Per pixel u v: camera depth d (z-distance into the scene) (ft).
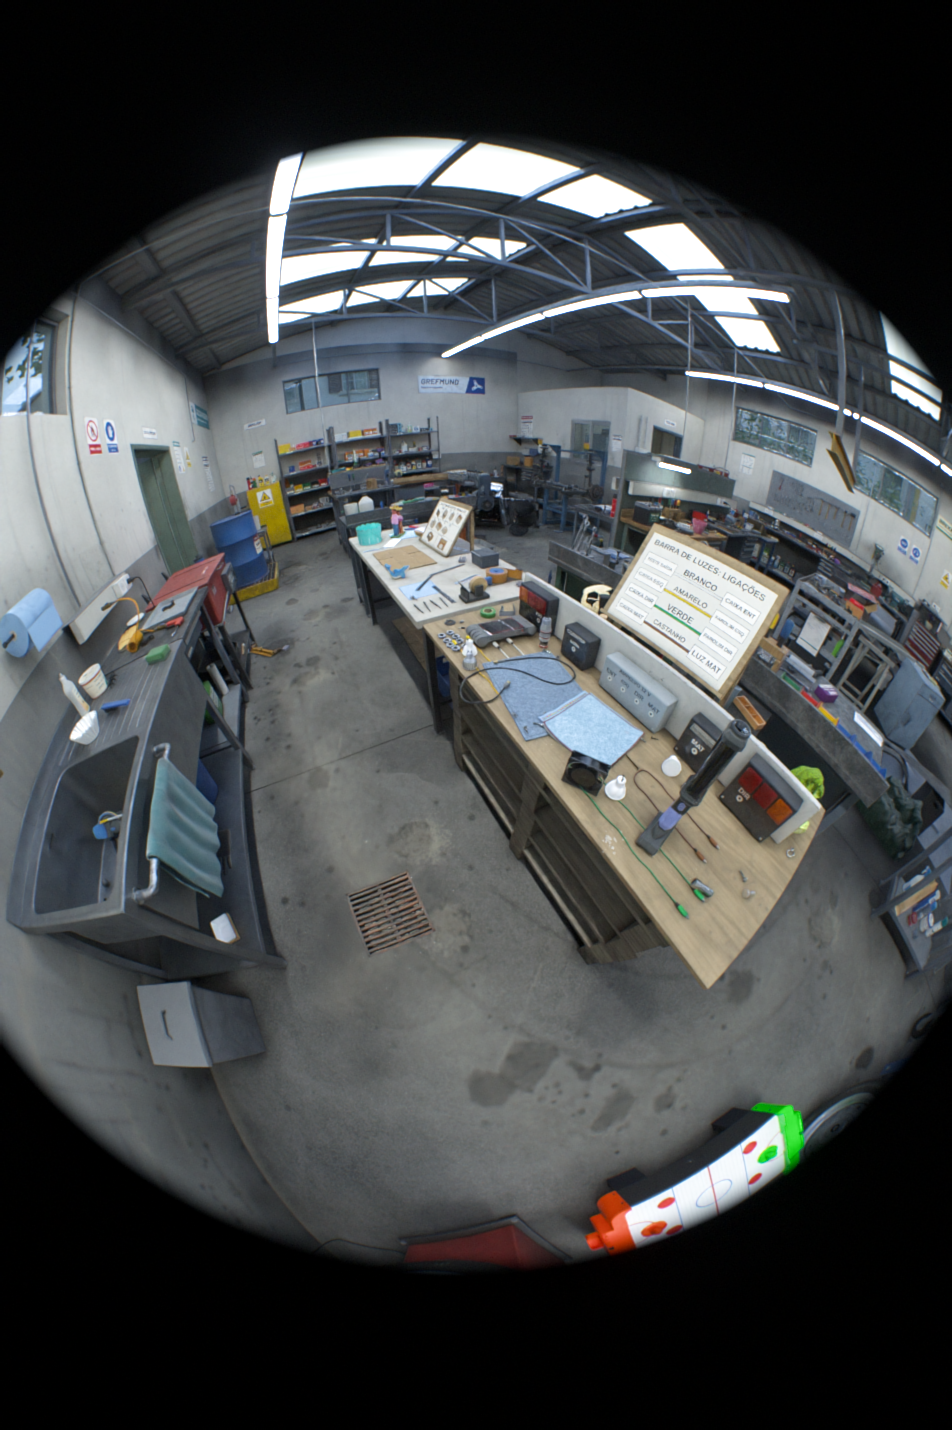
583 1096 1.971
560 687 3.224
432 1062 2.489
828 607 5.416
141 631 4.244
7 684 1.394
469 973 3.372
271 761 5.881
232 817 4.271
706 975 1.287
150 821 1.895
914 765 3.223
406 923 3.875
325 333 10.621
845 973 1.781
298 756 5.975
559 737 2.745
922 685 3.389
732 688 2.591
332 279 5.527
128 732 2.502
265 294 4.589
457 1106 2.020
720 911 1.574
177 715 3.238
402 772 5.705
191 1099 1.085
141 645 3.784
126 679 3.228
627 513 8.476
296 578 12.788
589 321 10.207
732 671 2.184
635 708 2.851
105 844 2.361
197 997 1.932
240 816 4.295
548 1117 1.807
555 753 2.666
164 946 2.636
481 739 4.207
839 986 1.680
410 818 5.061
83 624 2.862
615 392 11.863
